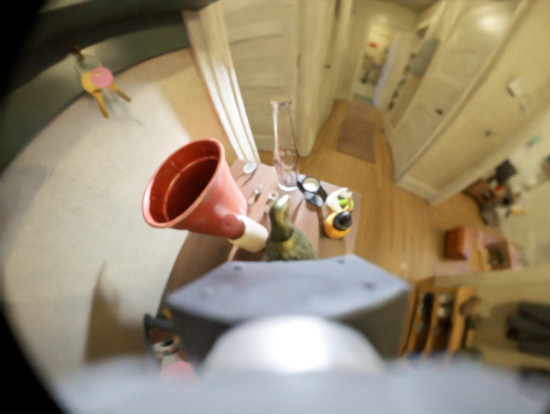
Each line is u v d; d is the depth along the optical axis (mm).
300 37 462
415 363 350
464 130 521
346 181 1336
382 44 1944
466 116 441
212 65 145
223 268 65
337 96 2621
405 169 1223
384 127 2018
